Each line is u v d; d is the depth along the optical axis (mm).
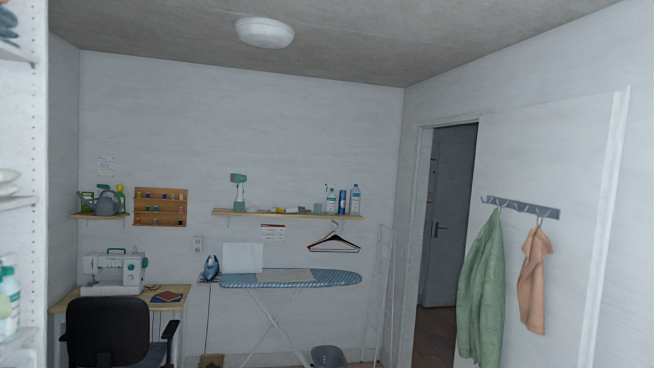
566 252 1356
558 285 1385
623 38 1342
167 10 1769
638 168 1267
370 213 3269
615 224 1334
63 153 2509
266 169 3037
